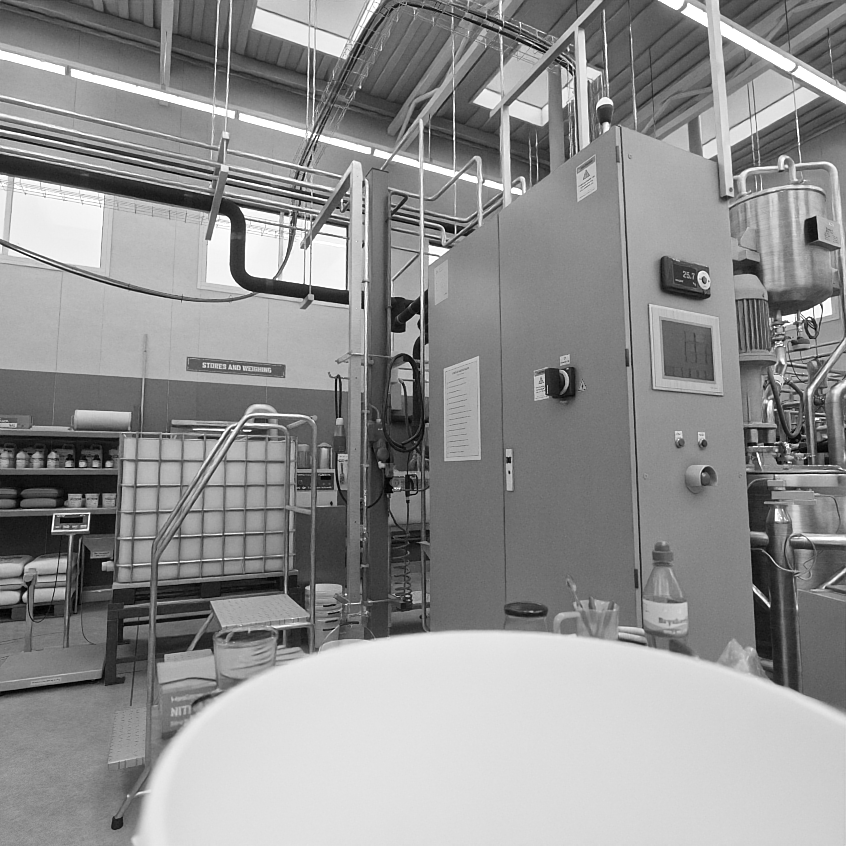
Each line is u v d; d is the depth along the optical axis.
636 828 0.355
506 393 2.012
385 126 7.672
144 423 6.000
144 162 2.897
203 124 6.567
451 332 2.407
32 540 5.455
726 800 0.317
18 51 4.708
